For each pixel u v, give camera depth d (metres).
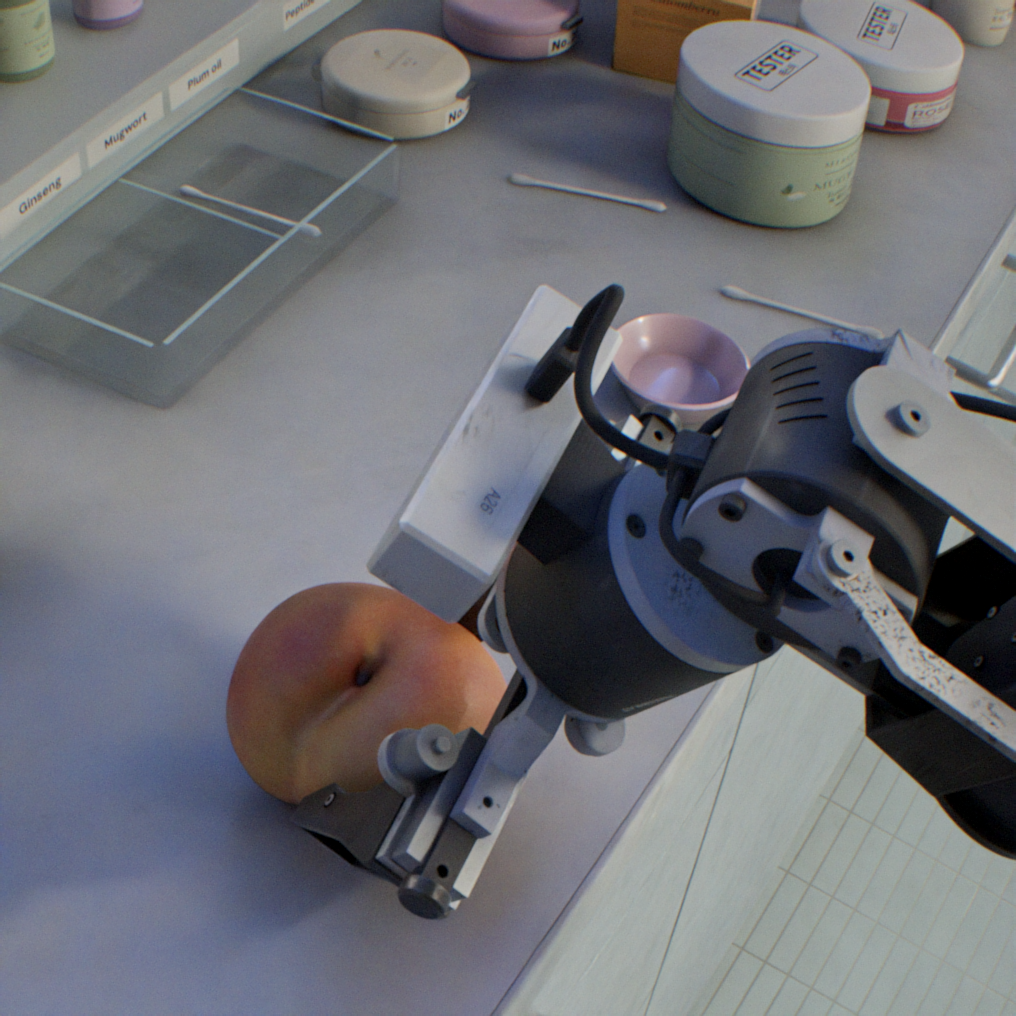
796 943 1.569
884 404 0.331
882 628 0.327
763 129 0.685
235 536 0.643
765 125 0.683
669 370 0.680
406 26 0.832
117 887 0.569
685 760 0.603
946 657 0.395
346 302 0.710
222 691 0.607
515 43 0.797
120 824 0.581
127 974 0.553
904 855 1.612
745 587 0.358
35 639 0.621
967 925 1.572
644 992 1.033
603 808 0.578
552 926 0.557
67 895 0.568
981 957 1.554
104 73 0.740
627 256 0.725
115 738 0.598
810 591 0.362
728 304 0.708
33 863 0.574
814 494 0.336
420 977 0.549
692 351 0.681
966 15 0.823
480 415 0.390
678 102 0.718
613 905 0.756
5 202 0.703
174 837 0.577
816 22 0.762
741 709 0.810
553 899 0.561
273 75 0.808
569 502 0.397
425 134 0.768
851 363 0.348
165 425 0.675
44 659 0.617
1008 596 0.402
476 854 0.436
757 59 0.698
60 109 0.725
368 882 0.566
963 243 0.736
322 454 0.663
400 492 0.652
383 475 0.657
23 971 0.554
